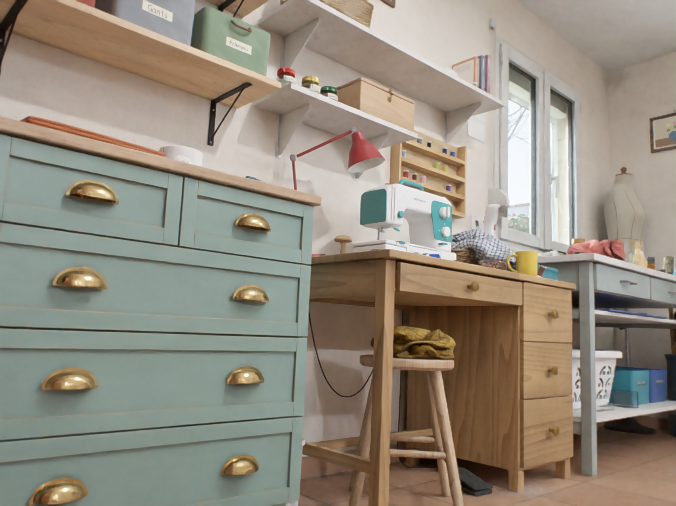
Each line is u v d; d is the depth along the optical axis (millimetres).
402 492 1904
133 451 1182
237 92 1796
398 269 1607
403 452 1634
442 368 1683
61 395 1097
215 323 1322
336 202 2231
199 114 1850
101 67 1646
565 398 2188
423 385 2305
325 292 1772
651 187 3804
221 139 1900
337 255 1719
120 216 1198
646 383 2963
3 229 1043
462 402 2160
